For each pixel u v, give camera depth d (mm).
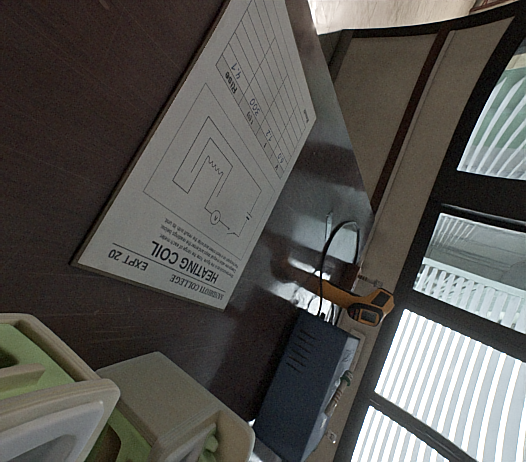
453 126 1818
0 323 172
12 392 128
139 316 264
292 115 373
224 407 253
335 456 1719
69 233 192
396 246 1813
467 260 6278
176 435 208
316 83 406
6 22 151
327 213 620
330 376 575
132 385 240
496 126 2343
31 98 159
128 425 219
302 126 404
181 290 297
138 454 210
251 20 265
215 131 269
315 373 586
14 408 112
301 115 393
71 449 130
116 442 233
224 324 397
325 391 570
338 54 2264
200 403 247
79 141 180
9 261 172
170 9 204
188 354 348
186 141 244
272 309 526
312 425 561
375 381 1707
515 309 2403
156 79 209
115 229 215
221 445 245
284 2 295
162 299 282
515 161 2670
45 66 161
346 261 921
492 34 1853
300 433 564
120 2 180
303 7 328
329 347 592
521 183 1615
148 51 199
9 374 126
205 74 240
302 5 326
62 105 169
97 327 231
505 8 1855
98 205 202
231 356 445
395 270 1787
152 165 224
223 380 447
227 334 413
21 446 113
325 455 1747
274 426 585
